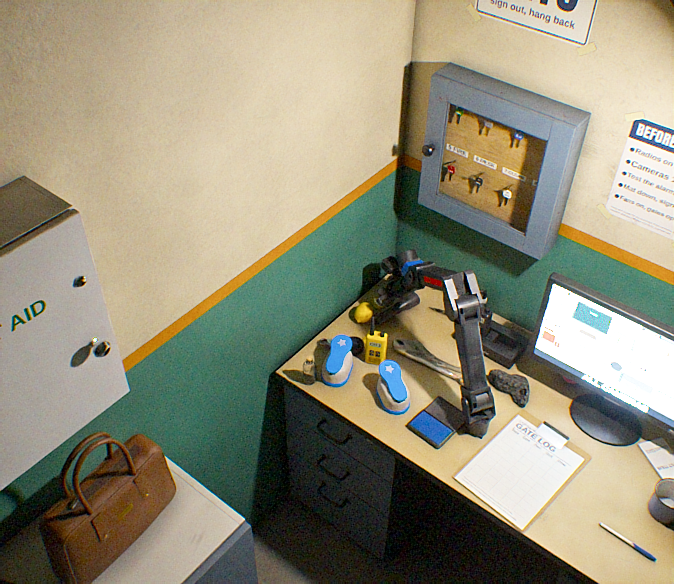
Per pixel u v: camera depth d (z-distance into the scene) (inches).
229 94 62.80
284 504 109.29
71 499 60.22
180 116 59.55
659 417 77.96
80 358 54.13
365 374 88.79
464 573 102.11
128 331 66.30
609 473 79.47
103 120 53.82
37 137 50.18
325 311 93.85
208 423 83.91
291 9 64.07
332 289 92.68
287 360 91.82
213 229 69.20
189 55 57.42
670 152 69.90
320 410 89.54
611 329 75.72
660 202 73.26
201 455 85.88
